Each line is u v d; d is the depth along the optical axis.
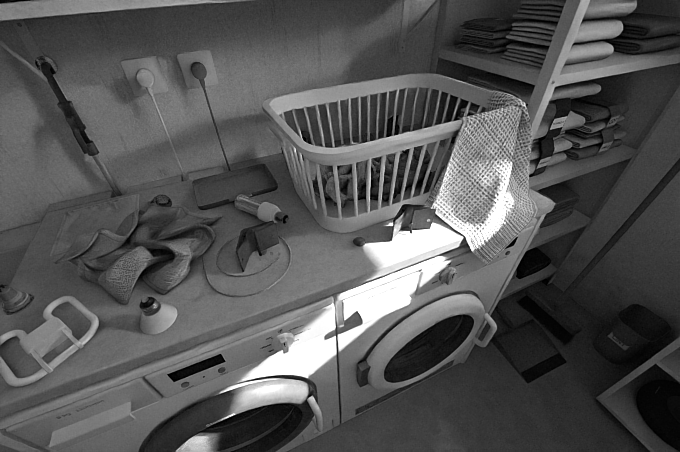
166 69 0.765
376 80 0.849
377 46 0.949
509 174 0.672
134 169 0.875
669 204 1.123
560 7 0.690
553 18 0.708
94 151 0.774
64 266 0.645
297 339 0.662
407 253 0.644
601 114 1.027
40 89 0.688
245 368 0.655
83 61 0.691
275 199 0.814
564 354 1.369
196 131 0.883
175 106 0.823
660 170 1.120
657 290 1.234
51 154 0.770
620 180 1.233
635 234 1.253
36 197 0.813
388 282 0.696
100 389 0.508
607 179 1.292
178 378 0.573
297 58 0.876
